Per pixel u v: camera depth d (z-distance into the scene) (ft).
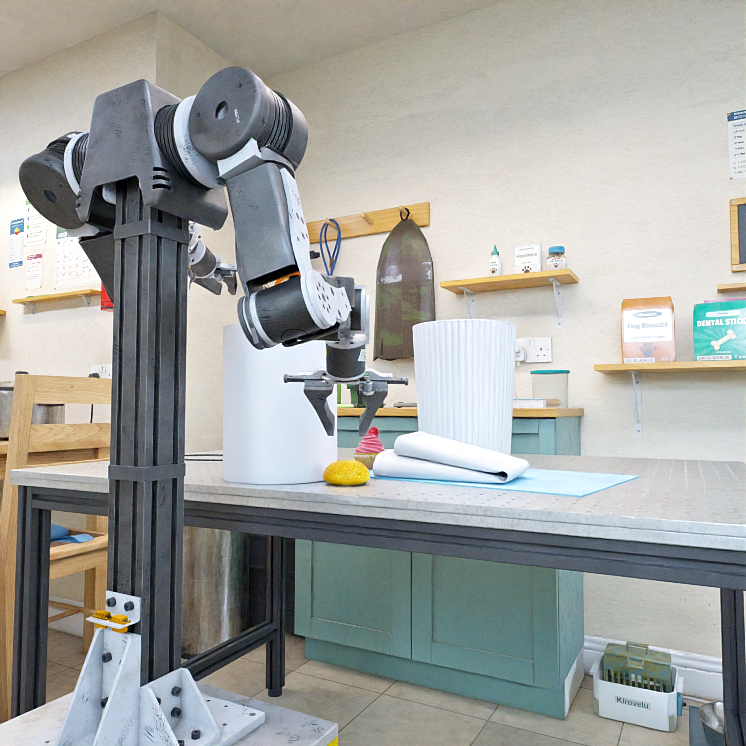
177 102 2.387
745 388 5.954
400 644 6.099
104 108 2.362
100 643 2.297
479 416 4.112
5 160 8.884
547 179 6.976
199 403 7.956
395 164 7.929
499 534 2.443
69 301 8.026
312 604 6.643
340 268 8.255
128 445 2.324
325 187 8.437
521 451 5.639
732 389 6.005
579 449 6.522
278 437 3.103
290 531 2.891
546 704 5.606
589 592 6.544
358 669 6.550
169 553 2.368
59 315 8.111
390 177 7.955
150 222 2.323
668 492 2.821
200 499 3.106
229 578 6.974
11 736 2.373
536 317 6.959
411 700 5.891
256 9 7.492
